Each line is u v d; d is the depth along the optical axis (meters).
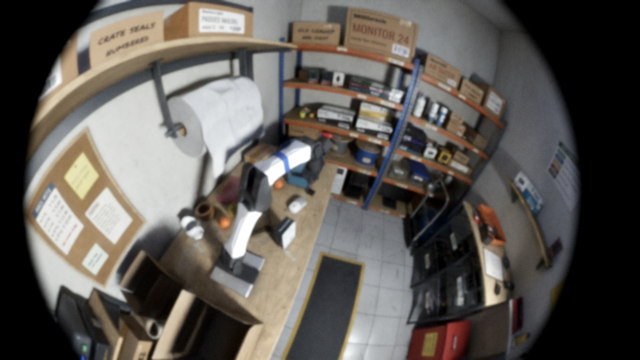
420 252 1.571
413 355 0.684
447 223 1.065
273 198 0.915
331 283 1.364
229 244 0.498
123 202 0.367
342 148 1.755
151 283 0.431
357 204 2.009
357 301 1.233
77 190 0.152
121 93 0.223
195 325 0.338
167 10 0.174
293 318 1.123
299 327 1.062
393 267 1.465
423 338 0.733
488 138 0.905
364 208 2.011
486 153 0.922
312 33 0.923
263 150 1.100
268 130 1.437
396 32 0.686
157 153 0.499
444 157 1.216
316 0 0.851
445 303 0.961
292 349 0.912
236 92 0.509
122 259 0.357
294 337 0.993
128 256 0.392
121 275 0.336
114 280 0.290
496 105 0.580
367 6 0.767
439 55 0.834
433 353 0.510
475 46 0.477
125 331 0.188
